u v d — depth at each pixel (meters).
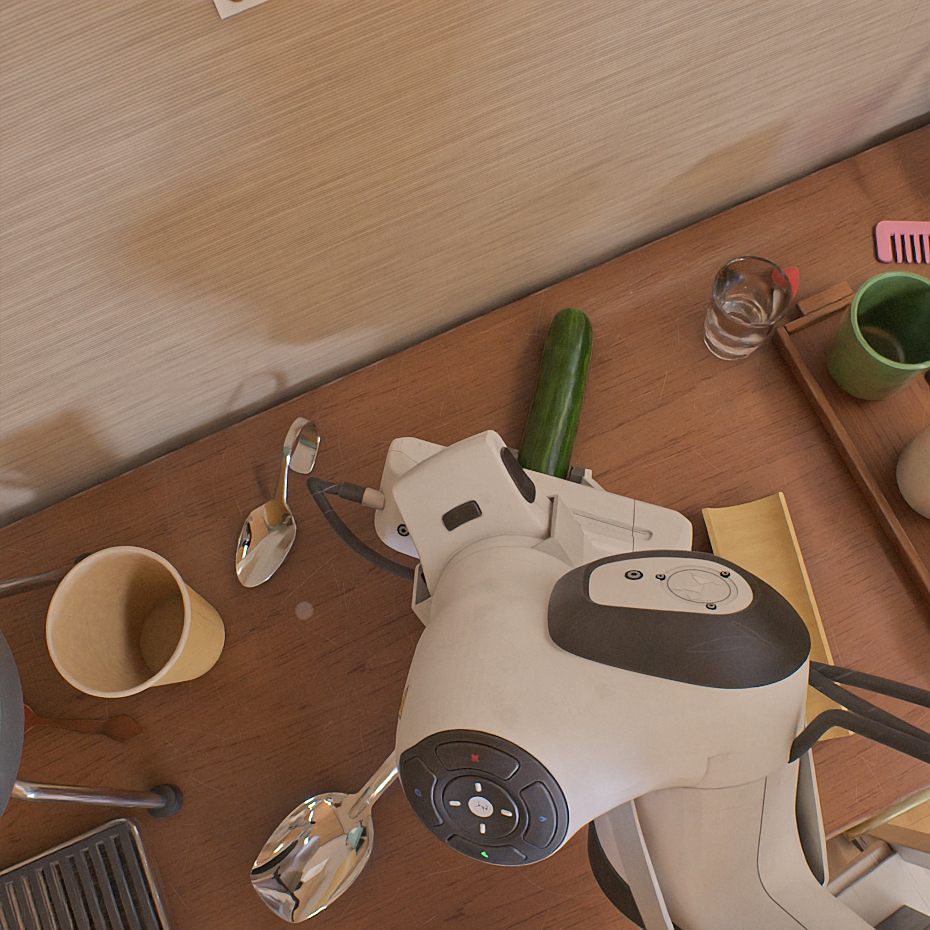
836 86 0.633
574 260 0.709
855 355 0.598
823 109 0.656
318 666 0.632
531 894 0.582
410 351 0.696
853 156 0.724
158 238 0.476
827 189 0.715
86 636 0.573
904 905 1.111
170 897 0.593
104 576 0.573
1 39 0.333
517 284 0.704
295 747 0.617
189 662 0.572
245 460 0.678
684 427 0.666
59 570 0.615
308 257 0.552
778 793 0.383
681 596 0.378
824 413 0.648
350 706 0.623
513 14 0.438
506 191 0.579
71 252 0.457
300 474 0.673
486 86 0.478
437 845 0.594
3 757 0.470
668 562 0.402
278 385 0.686
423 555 0.477
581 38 0.475
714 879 0.389
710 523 0.619
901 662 0.609
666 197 0.678
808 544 0.636
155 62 0.374
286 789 0.609
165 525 0.667
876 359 0.581
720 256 0.704
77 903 0.575
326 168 0.484
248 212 0.489
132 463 0.698
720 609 0.368
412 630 0.635
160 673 0.526
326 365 0.691
